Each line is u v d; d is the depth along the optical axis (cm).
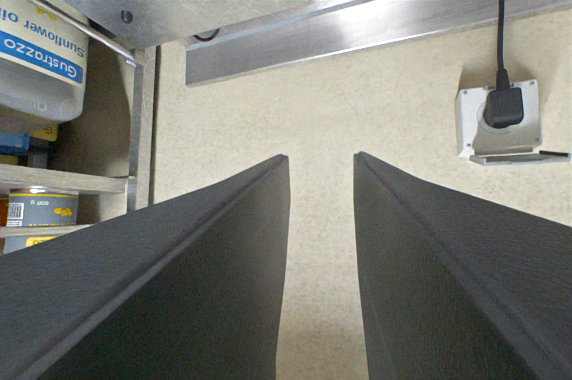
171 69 65.6
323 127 50.7
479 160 32.1
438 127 43.8
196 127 61.3
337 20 47.7
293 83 53.7
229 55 55.4
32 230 42.8
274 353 5.3
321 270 48.4
